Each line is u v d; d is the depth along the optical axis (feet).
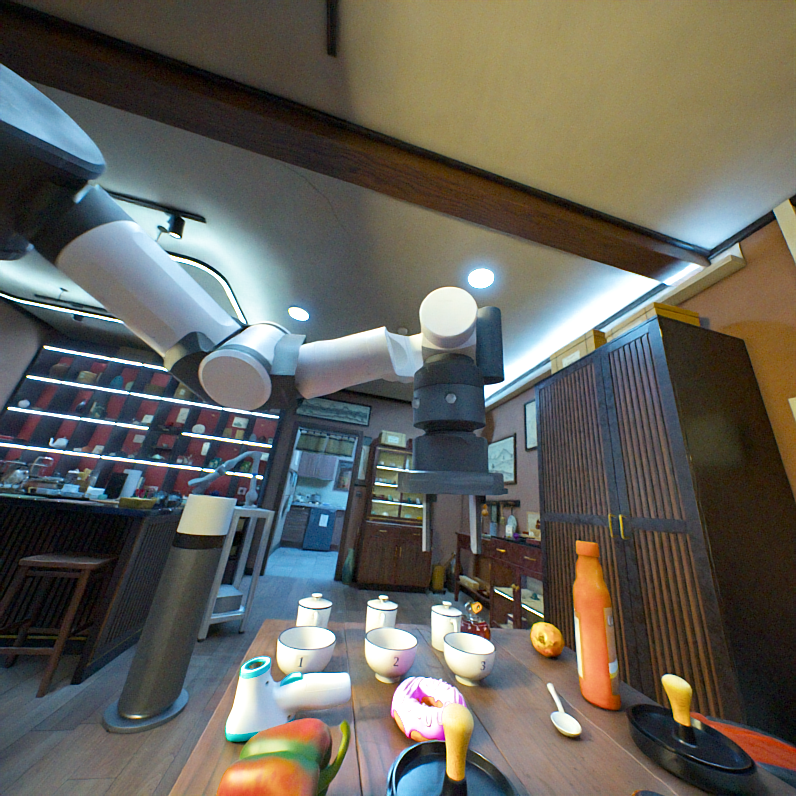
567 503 6.153
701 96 4.019
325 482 23.178
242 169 5.602
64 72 4.188
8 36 3.898
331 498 22.928
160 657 4.478
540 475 7.110
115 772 3.530
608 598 1.772
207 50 4.125
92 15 3.930
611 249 5.860
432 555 14.450
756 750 2.642
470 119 4.523
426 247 6.801
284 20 3.787
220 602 7.211
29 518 6.148
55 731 3.990
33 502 5.361
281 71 4.246
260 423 14.372
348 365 1.215
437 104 4.400
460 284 7.773
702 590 3.753
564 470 6.426
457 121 4.564
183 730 4.245
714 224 5.604
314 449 14.850
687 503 4.080
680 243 5.934
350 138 4.714
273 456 13.922
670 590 4.112
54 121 0.910
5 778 3.322
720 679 3.446
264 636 1.965
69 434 12.451
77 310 9.820
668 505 4.311
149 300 1.025
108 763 3.630
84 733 4.008
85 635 5.829
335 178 5.570
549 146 4.736
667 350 4.785
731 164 4.696
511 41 3.744
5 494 5.555
